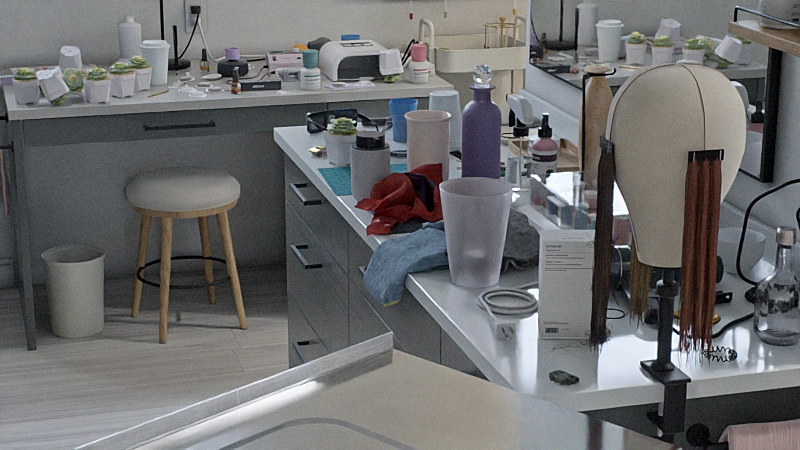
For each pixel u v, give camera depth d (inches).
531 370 89.76
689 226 82.80
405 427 78.15
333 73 192.17
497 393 82.40
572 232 94.52
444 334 102.82
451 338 101.36
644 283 91.95
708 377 88.82
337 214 130.24
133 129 181.77
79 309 188.61
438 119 122.15
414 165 123.62
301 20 209.61
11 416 167.10
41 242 208.08
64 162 205.97
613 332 95.78
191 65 202.76
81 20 201.49
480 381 83.99
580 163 126.33
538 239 109.37
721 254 105.99
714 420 92.75
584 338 94.56
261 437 77.31
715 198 82.73
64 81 180.31
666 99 82.04
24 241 181.83
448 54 204.13
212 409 79.25
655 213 84.42
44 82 177.24
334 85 188.91
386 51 191.63
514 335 94.53
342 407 80.56
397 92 188.74
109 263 211.49
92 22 201.95
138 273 192.02
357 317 126.18
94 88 179.19
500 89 220.39
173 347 186.92
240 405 80.63
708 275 84.01
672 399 87.82
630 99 83.11
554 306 93.99
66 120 179.31
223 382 176.42
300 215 144.96
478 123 121.97
